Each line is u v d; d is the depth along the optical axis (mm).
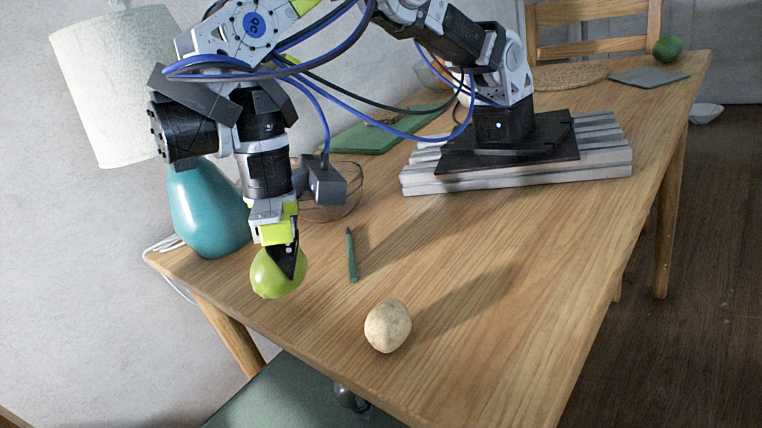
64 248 683
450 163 627
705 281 1259
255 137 384
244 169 400
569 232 479
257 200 406
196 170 613
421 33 501
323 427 650
